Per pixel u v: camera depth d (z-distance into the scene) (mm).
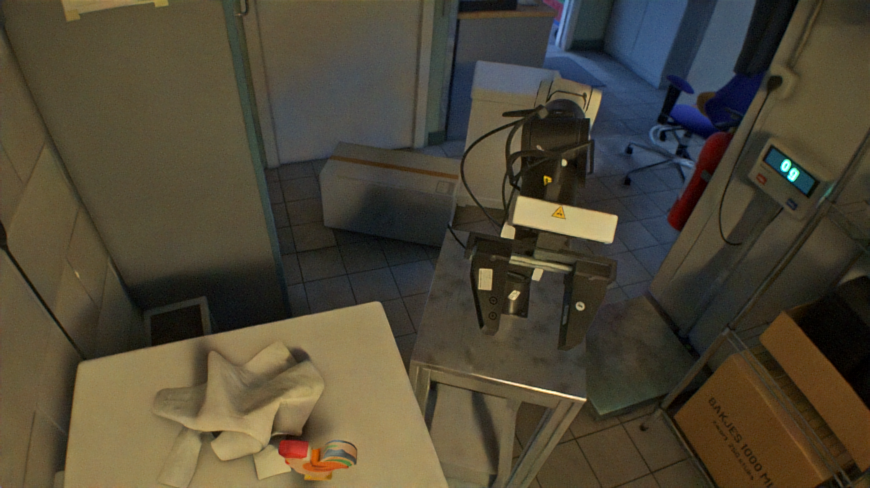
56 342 930
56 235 1015
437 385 1625
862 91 1100
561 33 4035
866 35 1028
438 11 2331
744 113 2239
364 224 2303
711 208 1730
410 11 2294
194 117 1131
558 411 880
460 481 1398
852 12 1044
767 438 1189
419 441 728
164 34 974
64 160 1098
